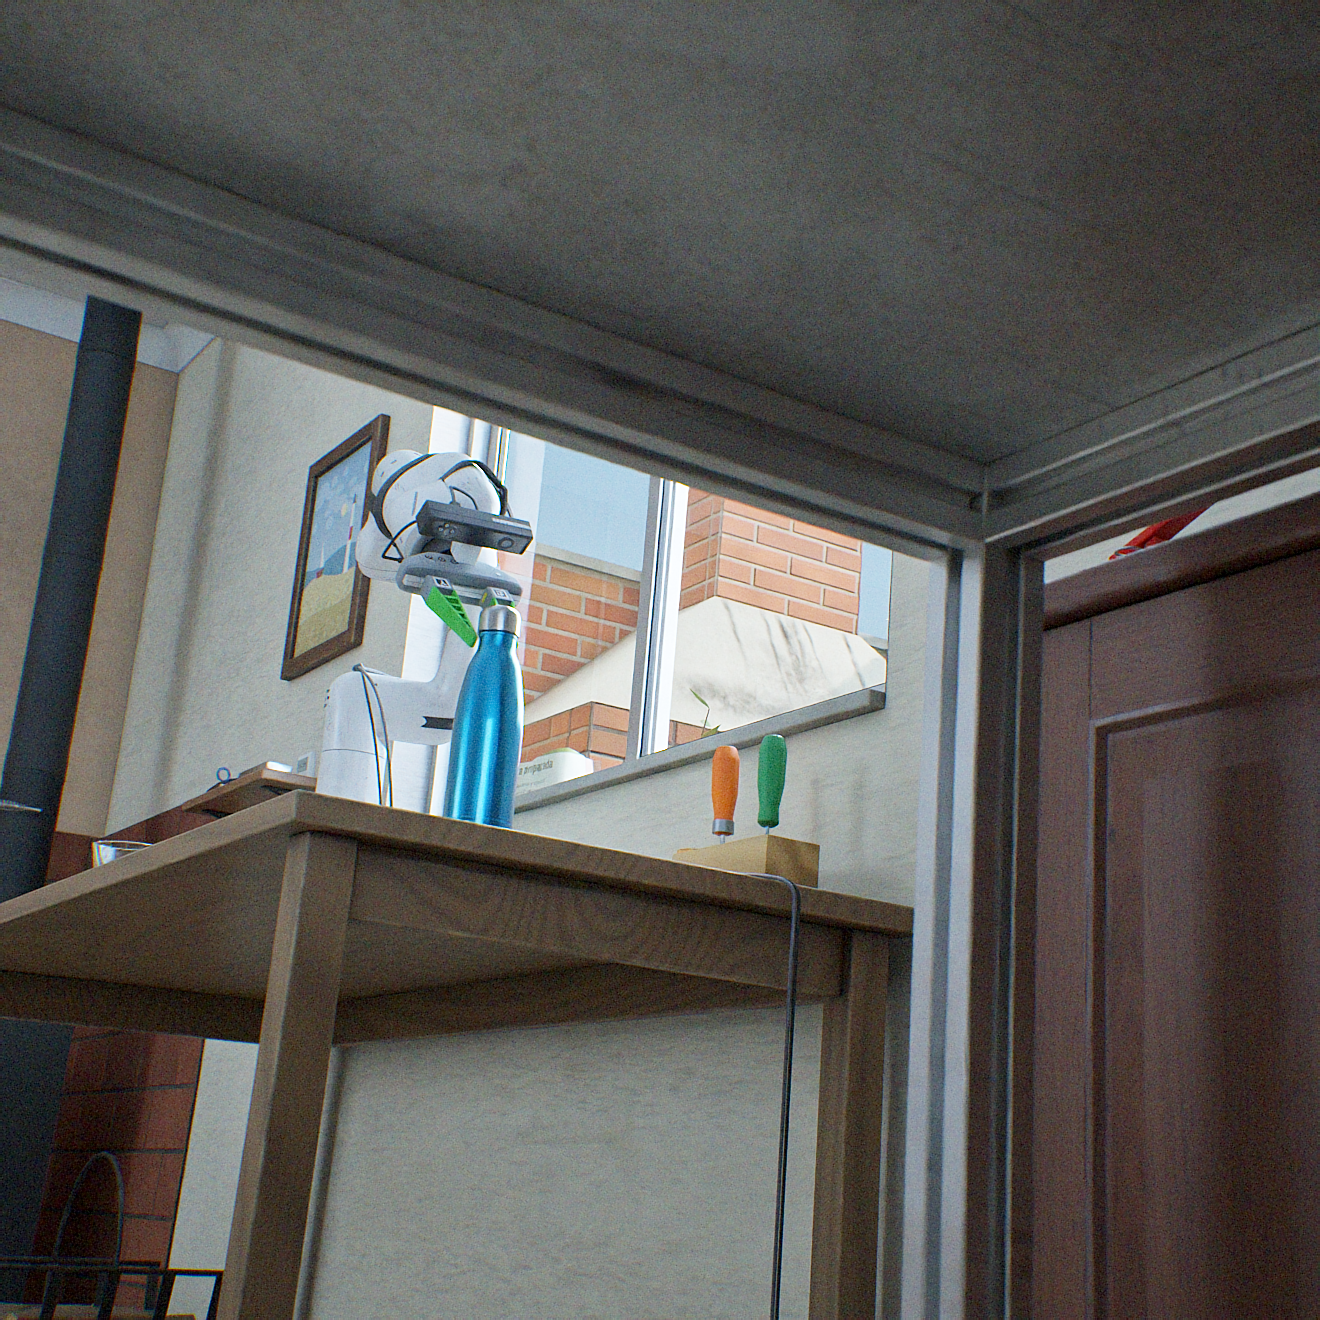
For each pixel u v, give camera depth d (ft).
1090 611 4.016
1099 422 3.299
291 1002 5.334
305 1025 5.343
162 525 16.316
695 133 2.550
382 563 7.574
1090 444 3.305
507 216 2.797
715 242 2.821
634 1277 7.640
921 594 6.984
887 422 3.388
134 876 6.534
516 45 2.398
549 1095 8.534
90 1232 13.577
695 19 2.319
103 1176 13.625
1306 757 3.469
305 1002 5.355
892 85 2.417
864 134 2.524
